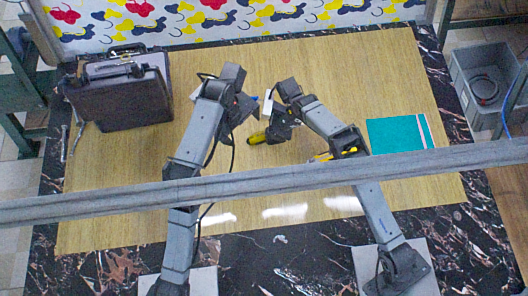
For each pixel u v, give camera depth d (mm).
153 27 2043
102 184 1793
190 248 1437
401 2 2116
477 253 1665
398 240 1499
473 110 2751
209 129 1384
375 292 1575
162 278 1443
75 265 1644
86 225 1714
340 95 1993
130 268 1639
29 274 1629
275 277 1625
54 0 1887
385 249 1495
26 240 2489
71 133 1902
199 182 853
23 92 2422
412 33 2160
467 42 3148
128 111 1733
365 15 2143
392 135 1889
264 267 1641
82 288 1606
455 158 877
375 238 1528
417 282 1601
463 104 2866
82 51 2087
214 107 1398
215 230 1705
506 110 2158
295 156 1852
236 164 1835
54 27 1979
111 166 1830
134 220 1724
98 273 1631
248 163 1837
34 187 2636
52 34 1970
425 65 2071
